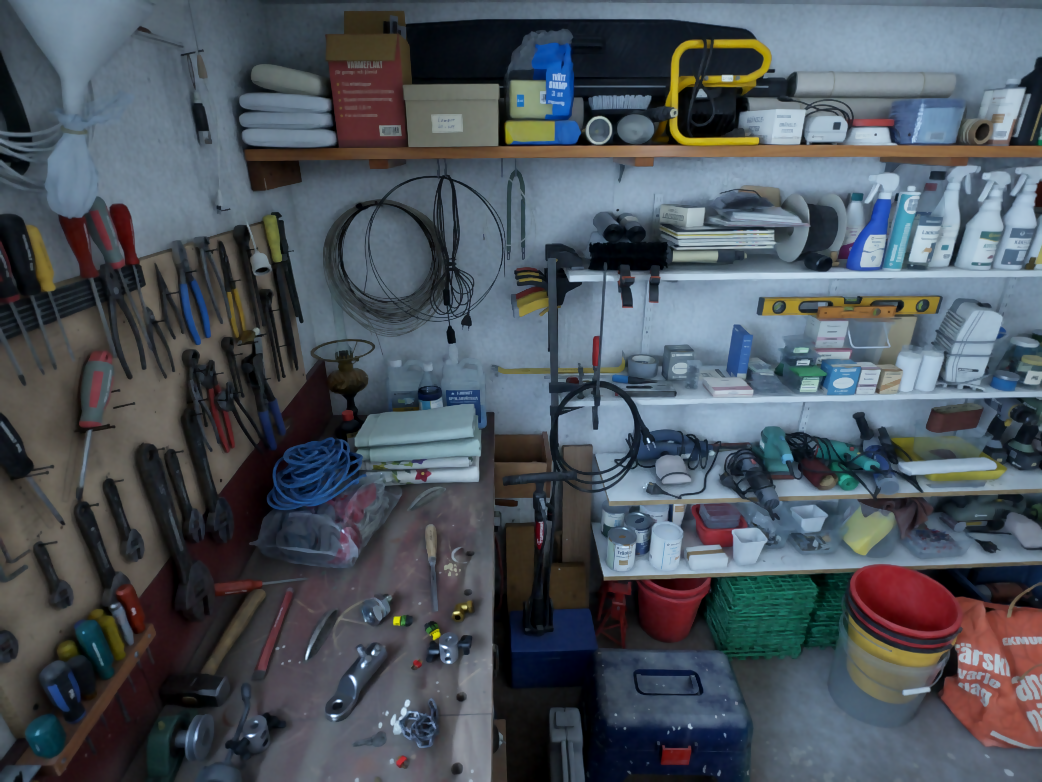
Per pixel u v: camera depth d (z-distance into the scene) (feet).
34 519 2.319
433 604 3.843
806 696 6.302
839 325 5.717
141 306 3.059
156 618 3.129
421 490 5.126
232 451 4.073
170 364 3.322
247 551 4.276
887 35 5.143
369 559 4.286
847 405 6.727
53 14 1.927
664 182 5.617
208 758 2.895
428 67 5.006
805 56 5.195
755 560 6.476
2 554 2.162
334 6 4.916
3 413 2.183
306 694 3.237
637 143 4.597
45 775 2.205
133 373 2.981
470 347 6.266
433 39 4.983
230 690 3.260
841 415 6.780
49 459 2.406
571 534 7.039
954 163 4.702
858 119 4.637
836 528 7.092
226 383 3.889
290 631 3.657
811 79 5.062
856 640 5.891
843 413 6.770
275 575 4.131
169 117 3.467
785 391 5.728
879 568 6.120
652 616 6.888
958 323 5.608
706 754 5.008
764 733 5.913
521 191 5.245
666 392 5.588
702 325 6.250
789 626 6.551
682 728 4.941
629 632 7.159
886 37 5.150
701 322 6.235
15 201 2.335
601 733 5.028
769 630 6.635
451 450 5.048
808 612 6.499
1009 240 5.104
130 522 2.930
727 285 6.072
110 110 2.929
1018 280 6.154
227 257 3.999
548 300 5.337
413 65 5.000
